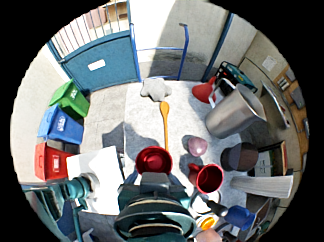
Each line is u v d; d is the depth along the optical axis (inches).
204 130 12.37
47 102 22.07
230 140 11.94
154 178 3.45
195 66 48.27
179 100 14.09
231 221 5.28
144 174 3.88
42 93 15.72
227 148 10.98
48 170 13.63
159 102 13.80
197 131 12.28
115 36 19.62
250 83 28.81
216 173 8.32
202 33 20.74
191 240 5.61
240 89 6.97
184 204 2.80
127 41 25.28
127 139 11.62
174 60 44.05
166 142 11.20
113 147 15.43
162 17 12.77
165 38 27.32
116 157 14.83
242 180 7.56
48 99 22.34
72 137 33.45
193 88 14.70
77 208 6.40
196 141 9.68
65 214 15.74
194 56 39.71
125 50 30.95
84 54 22.48
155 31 22.23
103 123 46.60
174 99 14.12
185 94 14.67
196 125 12.60
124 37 22.18
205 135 12.10
